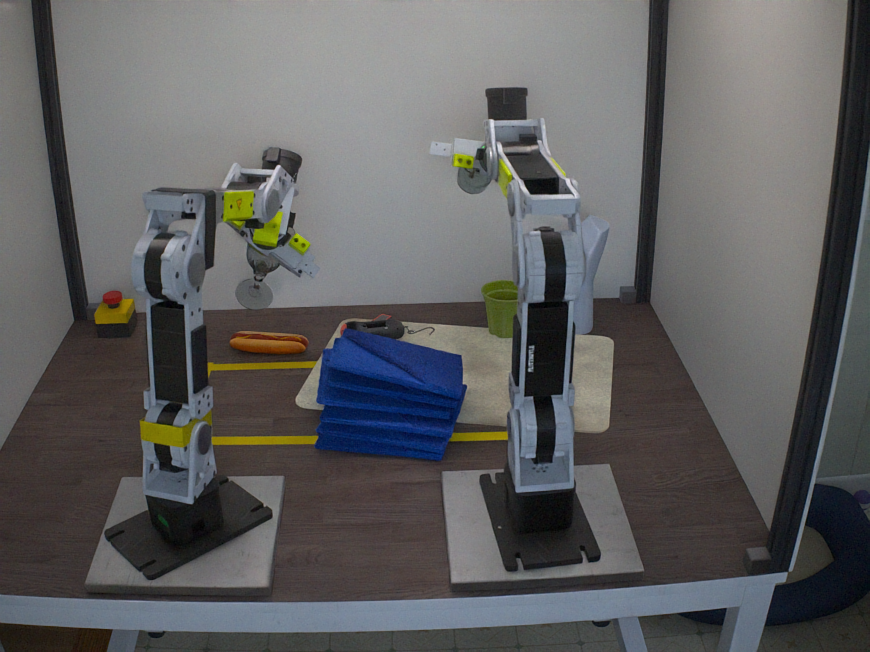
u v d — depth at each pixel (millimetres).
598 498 1389
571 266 1145
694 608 1278
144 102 1801
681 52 1676
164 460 1258
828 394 1122
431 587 1253
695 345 1691
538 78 1816
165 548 1278
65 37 1732
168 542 1290
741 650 1325
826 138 1098
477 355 1805
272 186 1406
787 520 1205
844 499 2522
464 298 2014
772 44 1243
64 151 1823
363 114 1835
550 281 1151
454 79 1812
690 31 1611
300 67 1788
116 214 1899
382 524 1374
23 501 1407
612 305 1995
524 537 1300
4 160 1578
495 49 1788
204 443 1273
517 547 1281
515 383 1259
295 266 1595
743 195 1411
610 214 1945
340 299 2003
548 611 1264
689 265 1712
